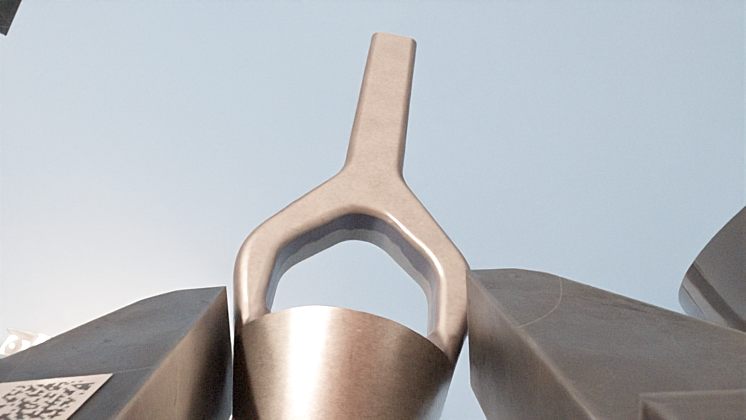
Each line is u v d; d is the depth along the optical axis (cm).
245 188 29.9
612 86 33.5
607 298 9.4
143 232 28.5
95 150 32.1
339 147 31.5
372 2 39.8
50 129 33.3
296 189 29.7
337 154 31.1
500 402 9.5
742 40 35.5
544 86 33.8
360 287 26.0
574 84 33.7
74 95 35.1
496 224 27.8
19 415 6.4
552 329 8.1
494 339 9.6
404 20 38.4
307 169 30.6
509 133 31.5
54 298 26.4
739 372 6.5
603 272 25.9
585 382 6.4
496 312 9.4
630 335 7.7
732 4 37.7
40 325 25.6
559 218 27.9
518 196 28.8
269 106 33.7
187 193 29.9
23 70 36.8
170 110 33.9
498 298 9.7
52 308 26.1
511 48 36.1
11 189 30.6
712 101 32.3
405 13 38.9
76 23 39.7
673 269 25.9
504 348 9.0
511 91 33.6
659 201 28.2
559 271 26.1
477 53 35.9
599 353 7.2
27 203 29.9
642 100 32.7
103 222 29.0
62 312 25.9
